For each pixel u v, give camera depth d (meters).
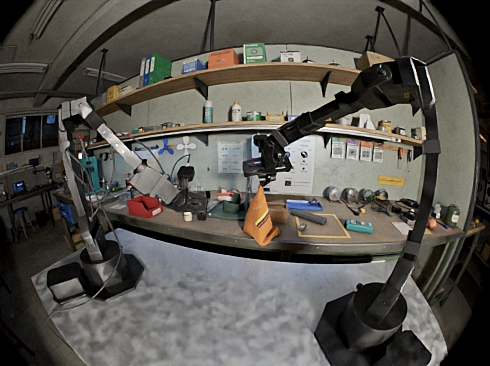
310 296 0.306
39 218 1.769
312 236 0.578
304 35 1.467
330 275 0.362
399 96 0.130
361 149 0.909
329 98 0.918
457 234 0.265
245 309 0.291
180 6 0.973
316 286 0.334
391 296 0.120
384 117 0.812
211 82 1.048
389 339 0.116
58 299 0.186
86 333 0.152
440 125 0.457
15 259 0.739
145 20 1.067
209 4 1.003
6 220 1.005
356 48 1.376
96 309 0.223
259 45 0.779
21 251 0.955
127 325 0.214
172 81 0.958
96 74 1.850
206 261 0.460
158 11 0.974
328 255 0.595
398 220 0.594
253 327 0.245
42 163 1.994
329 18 0.980
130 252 0.469
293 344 0.195
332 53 0.808
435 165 0.092
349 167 0.987
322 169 1.049
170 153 1.297
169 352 0.178
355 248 0.487
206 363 0.167
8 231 0.980
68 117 0.208
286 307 0.287
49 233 1.701
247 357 0.180
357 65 0.745
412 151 0.776
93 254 0.286
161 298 0.307
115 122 1.455
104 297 0.258
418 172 0.784
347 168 0.993
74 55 0.942
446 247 0.383
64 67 1.042
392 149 0.833
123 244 0.509
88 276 0.275
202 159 1.273
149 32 1.327
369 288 0.205
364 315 0.154
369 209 0.787
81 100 0.216
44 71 0.899
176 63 1.137
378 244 0.455
